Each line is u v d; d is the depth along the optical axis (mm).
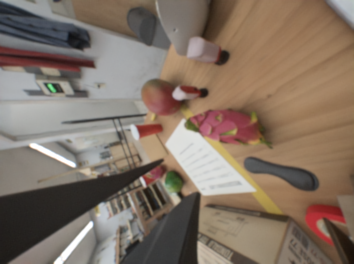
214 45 160
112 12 963
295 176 165
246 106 193
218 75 214
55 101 1348
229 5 168
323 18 113
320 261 159
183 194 508
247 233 195
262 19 146
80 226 4404
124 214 6359
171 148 457
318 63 123
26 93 1152
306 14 120
